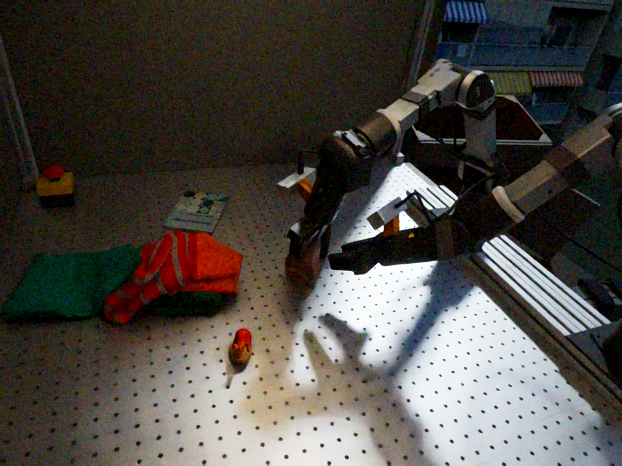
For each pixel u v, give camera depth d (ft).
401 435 2.020
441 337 2.562
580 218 7.766
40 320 2.356
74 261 2.630
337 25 3.713
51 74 3.167
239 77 3.662
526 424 2.137
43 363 2.138
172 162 3.868
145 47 3.287
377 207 3.766
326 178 2.282
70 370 2.121
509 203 1.934
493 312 2.791
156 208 3.380
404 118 2.276
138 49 3.278
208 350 2.307
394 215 2.277
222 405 2.051
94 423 1.915
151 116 3.583
